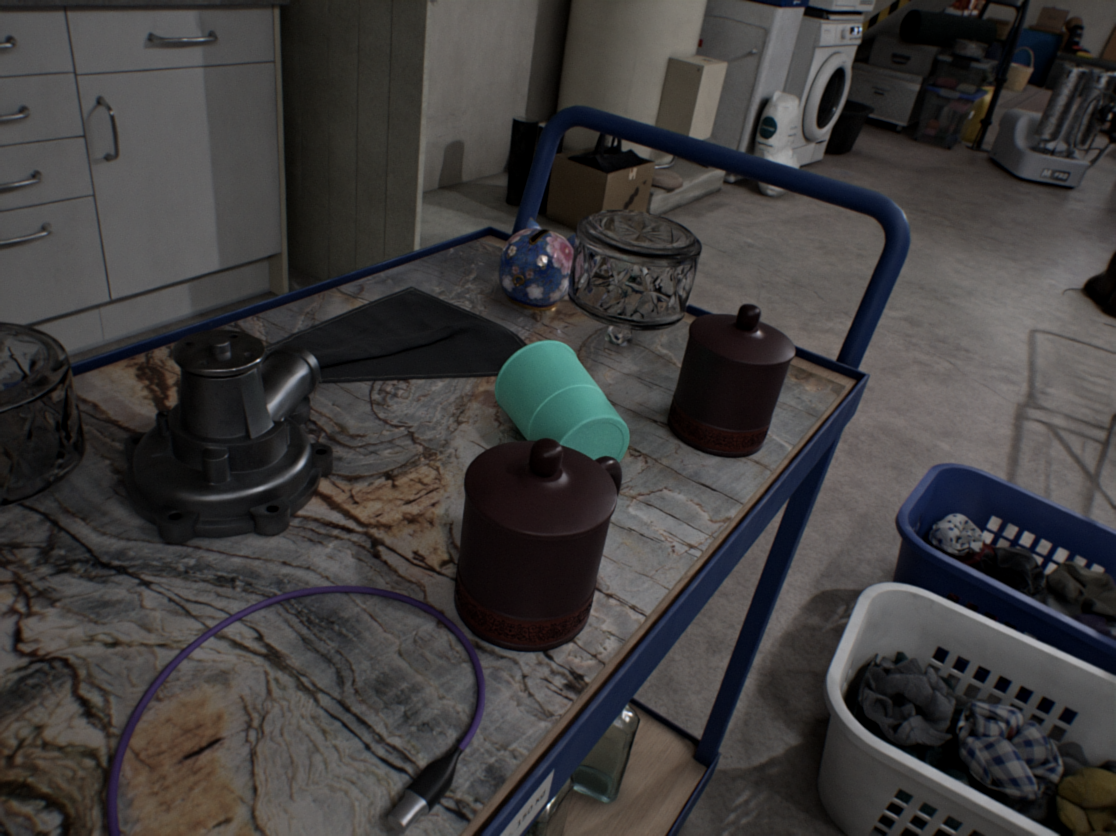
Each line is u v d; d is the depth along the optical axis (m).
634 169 3.436
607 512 0.457
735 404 0.663
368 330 0.786
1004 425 2.547
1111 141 5.425
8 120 1.737
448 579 0.525
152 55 1.932
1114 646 1.374
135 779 0.386
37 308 1.948
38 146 1.806
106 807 0.370
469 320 0.835
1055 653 1.339
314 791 0.393
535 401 0.619
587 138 3.887
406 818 0.377
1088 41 10.944
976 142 6.532
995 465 2.334
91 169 1.922
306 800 0.389
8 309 1.893
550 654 0.485
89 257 2.003
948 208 4.683
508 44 3.693
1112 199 5.504
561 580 0.458
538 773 0.410
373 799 0.394
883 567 1.876
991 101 6.131
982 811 1.080
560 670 0.476
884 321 3.120
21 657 0.432
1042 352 3.086
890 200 0.843
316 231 2.596
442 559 0.539
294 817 0.382
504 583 0.458
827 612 1.724
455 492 0.600
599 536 0.460
